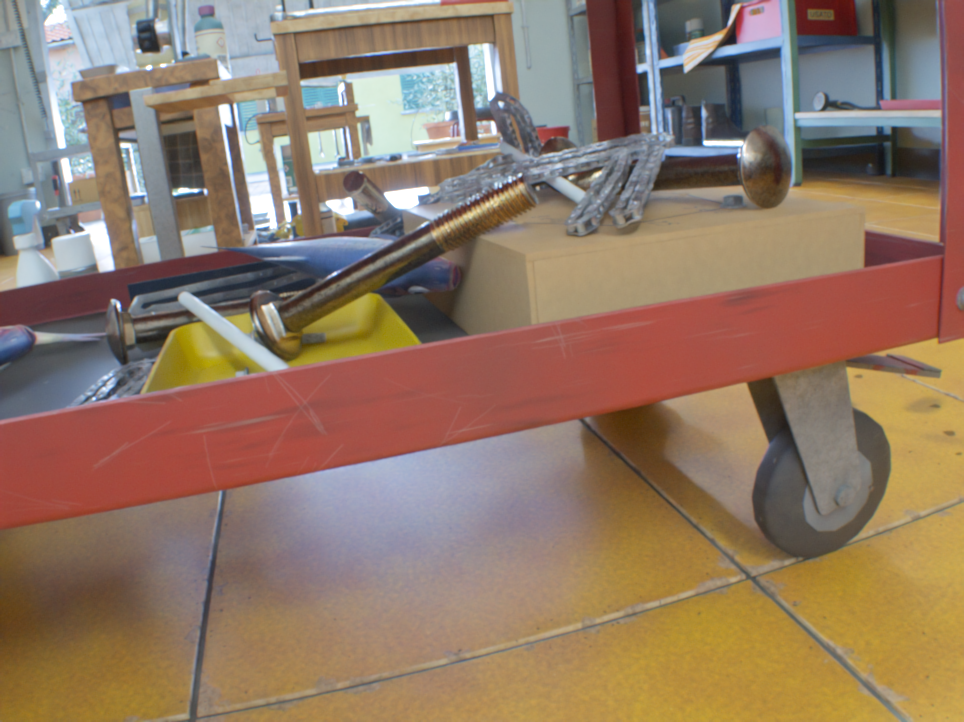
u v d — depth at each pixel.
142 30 0.996
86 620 0.451
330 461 0.276
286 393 0.264
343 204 3.589
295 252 0.457
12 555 0.541
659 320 0.295
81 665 0.405
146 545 0.544
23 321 0.608
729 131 3.059
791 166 0.350
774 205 0.350
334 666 0.395
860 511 0.426
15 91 3.515
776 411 0.423
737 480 0.546
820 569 0.425
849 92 2.630
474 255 0.366
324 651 0.408
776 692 0.335
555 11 4.134
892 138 2.419
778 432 0.428
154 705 0.370
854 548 0.439
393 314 0.370
